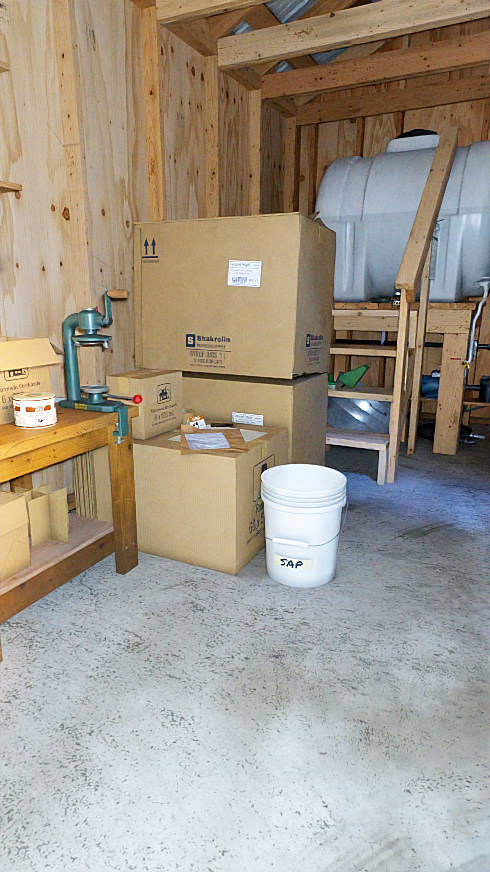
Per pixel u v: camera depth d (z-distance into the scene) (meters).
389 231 3.444
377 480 2.979
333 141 4.479
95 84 2.582
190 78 3.247
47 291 2.454
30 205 2.324
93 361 2.650
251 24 3.520
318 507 1.839
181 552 2.099
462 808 1.122
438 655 1.581
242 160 3.915
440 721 1.341
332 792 1.152
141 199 2.965
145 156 2.957
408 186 3.370
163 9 2.755
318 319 2.480
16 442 1.465
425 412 4.611
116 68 2.694
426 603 1.842
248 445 2.060
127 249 2.906
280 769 1.204
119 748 1.258
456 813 1.111
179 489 2.036
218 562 2.031
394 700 1.407
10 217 2.242
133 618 1.750
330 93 4.412
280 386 2.315
